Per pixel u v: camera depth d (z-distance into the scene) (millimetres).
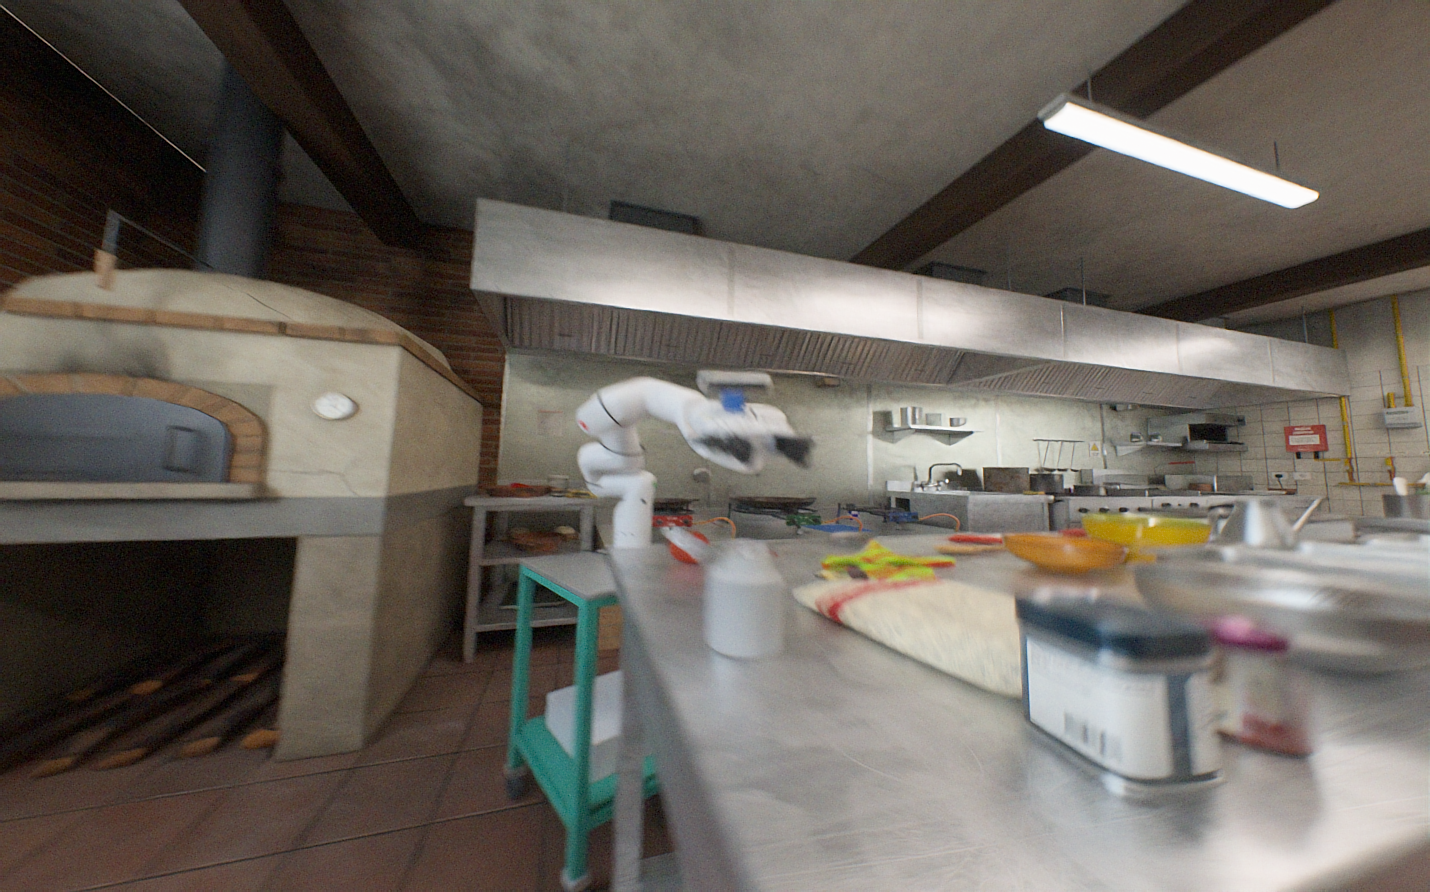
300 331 1207
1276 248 2619
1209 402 4168
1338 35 1362
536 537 2123
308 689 1154
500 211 1682
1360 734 230
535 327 2412
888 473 3234
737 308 1939
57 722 1188
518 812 975
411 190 2189
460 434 2014
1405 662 275
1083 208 2257
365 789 1037
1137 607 225
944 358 3167
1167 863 151
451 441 1874
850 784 187
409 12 1333
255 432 1160
